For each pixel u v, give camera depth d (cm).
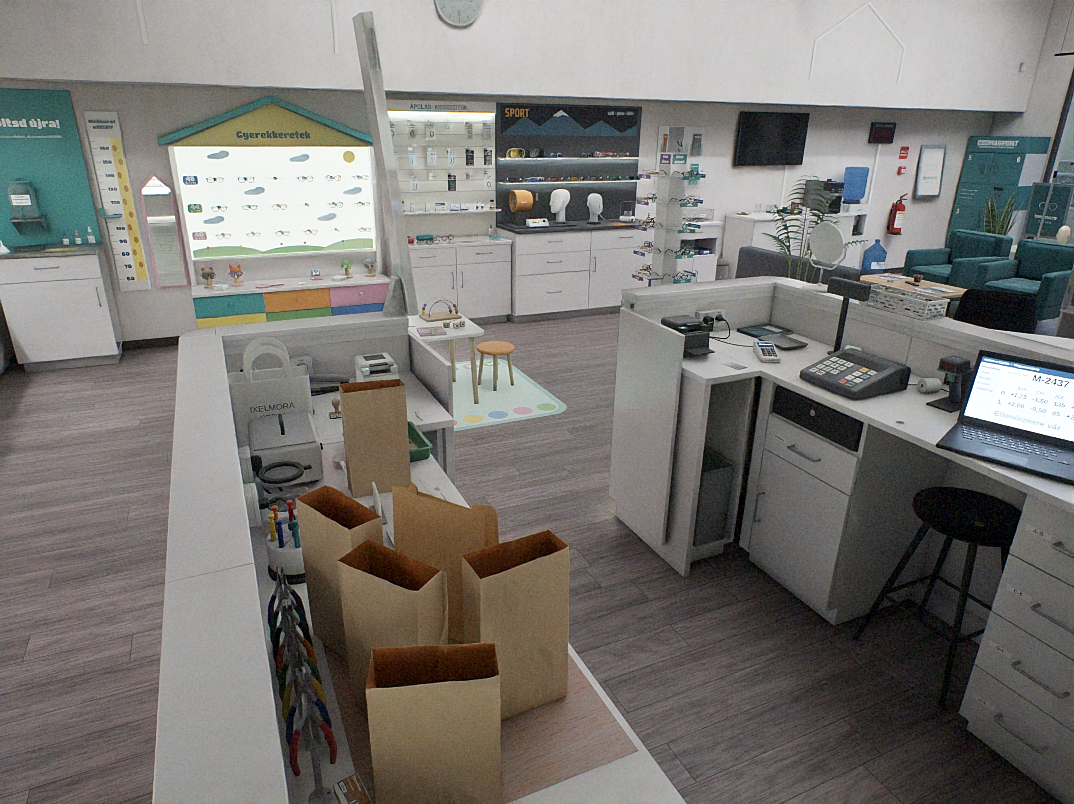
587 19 608.5
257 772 74.9
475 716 80.6
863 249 900.6
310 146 582.6
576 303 690.4
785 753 211.2
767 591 285.6
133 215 549.3
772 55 698.9
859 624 267.1
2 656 245.8
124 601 275.0
